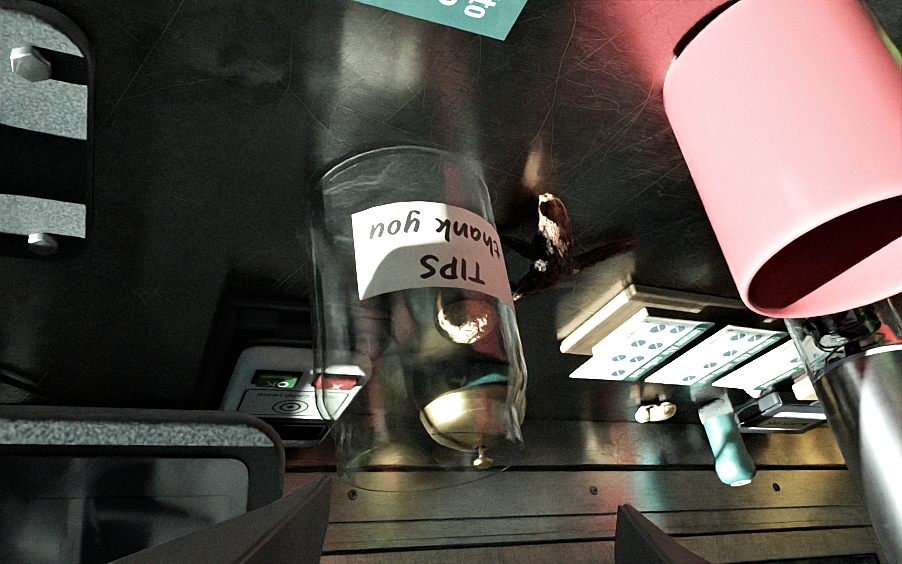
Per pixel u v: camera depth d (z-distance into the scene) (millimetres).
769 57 245
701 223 389
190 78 260
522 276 412
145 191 308
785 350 501
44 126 258
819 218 217
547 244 347
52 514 166
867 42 240
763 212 234
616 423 658
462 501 565
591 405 614
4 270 343
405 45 260
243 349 394
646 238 394
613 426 654
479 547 558
